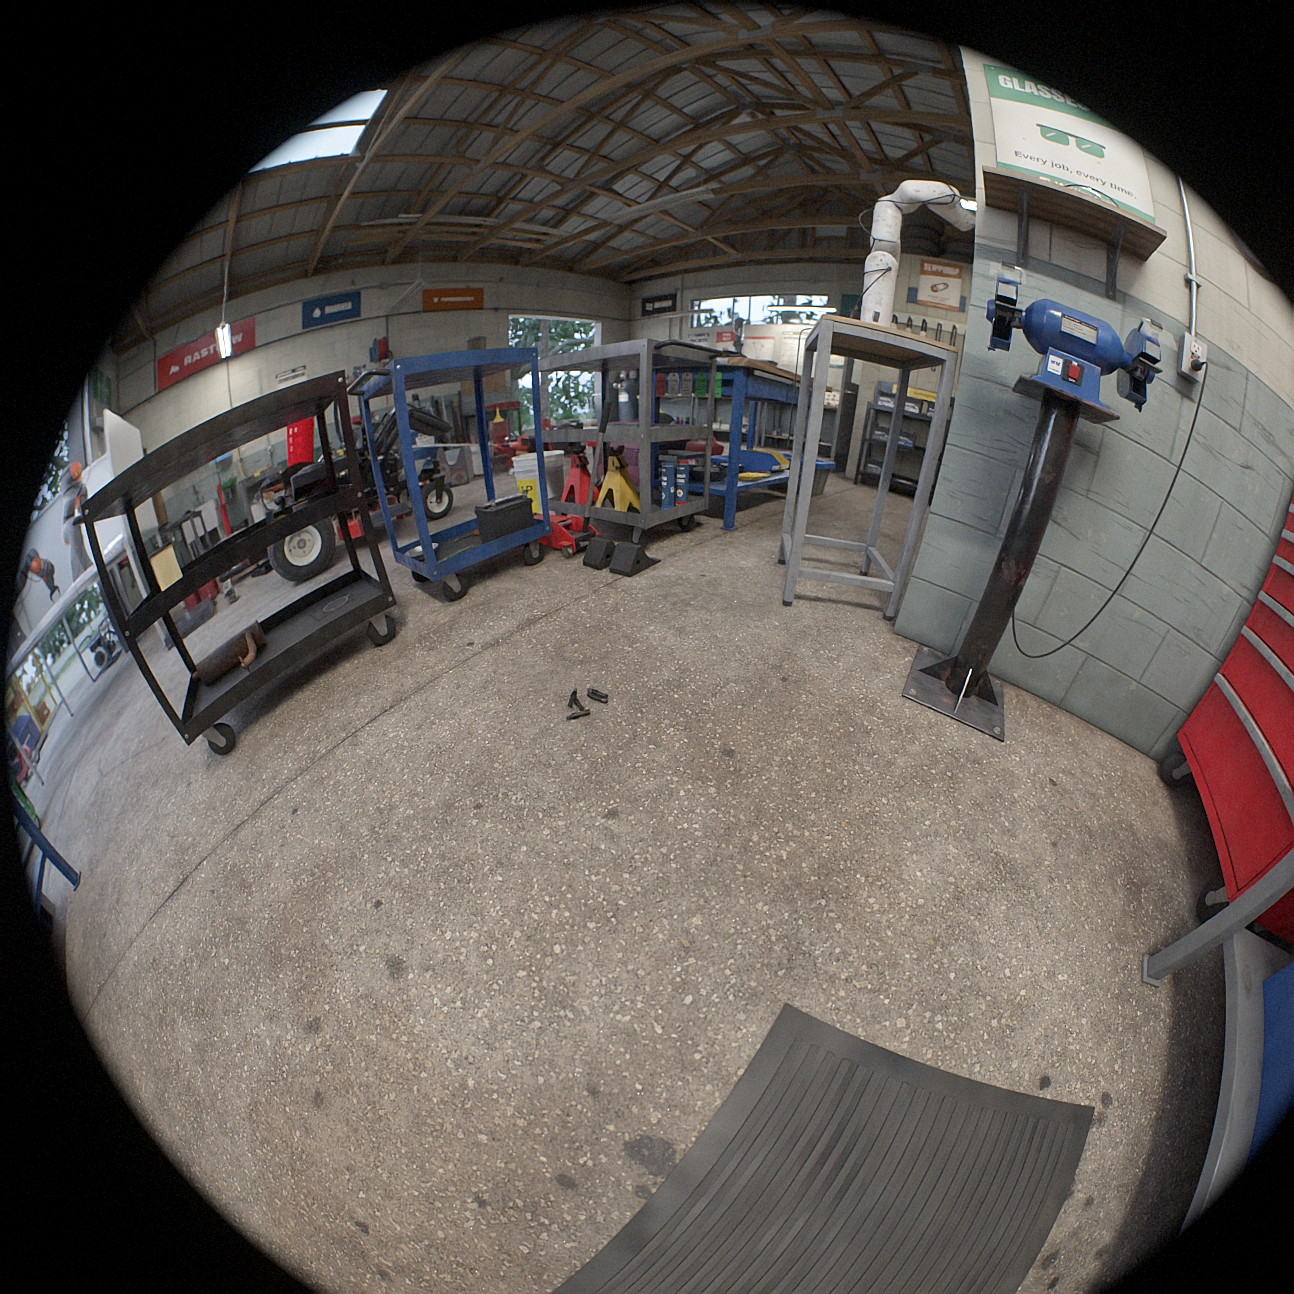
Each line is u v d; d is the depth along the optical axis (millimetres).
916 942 510
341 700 835
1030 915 521
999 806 708
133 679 790
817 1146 293
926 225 1767
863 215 2836
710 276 4862
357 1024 326
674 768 760
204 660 615
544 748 775
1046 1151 204
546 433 1485
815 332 817
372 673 929
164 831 382
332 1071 254
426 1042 344
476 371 965
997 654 1041
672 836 648
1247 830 326
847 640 1159
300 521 633
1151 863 554
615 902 553
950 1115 298
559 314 4926
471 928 488
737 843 645
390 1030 339
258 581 1682
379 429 1789
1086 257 261
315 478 1337
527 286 4101
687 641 1098
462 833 609
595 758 765
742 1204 235
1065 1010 378
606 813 673
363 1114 226
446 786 679
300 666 942
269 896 417
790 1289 124
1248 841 312
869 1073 365
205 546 2197
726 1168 275
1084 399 407
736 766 772
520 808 663
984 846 637
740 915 550
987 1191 188
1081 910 509
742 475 2141
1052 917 510
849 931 530
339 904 458
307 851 510
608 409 1161
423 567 1122
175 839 387
